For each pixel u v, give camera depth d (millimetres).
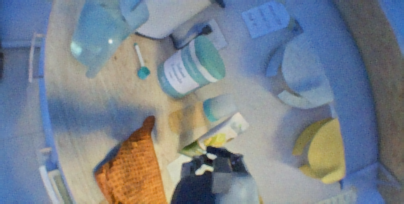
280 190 435
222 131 343
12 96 475
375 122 236
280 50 367
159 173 304
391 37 95
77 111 215
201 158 233
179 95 435
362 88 260
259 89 447
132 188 221
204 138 358
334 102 322
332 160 287
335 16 271
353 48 259
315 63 295
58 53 202
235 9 443
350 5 188
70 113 203
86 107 232
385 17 89
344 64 288
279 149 432
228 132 350
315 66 297
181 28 566
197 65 344
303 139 358
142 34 406
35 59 648
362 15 162
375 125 236
